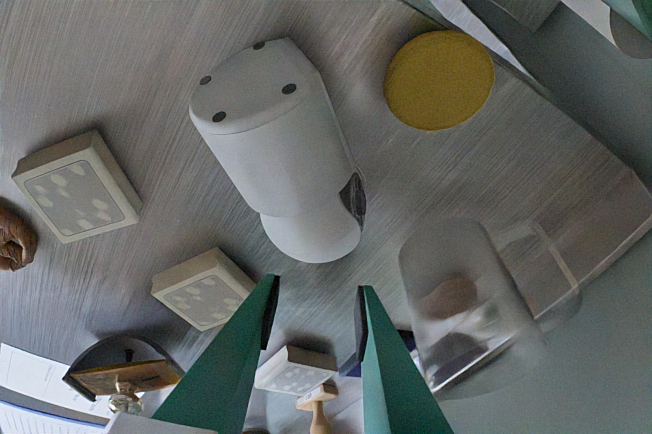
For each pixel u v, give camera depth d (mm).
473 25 658
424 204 423
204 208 390
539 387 490
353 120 349
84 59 280
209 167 361
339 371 620
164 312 486
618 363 413
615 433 384
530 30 611
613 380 411
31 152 322
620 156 424
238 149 255
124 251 413
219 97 263
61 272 421
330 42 302
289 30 292
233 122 242
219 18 279
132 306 472
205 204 387
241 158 260
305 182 276
